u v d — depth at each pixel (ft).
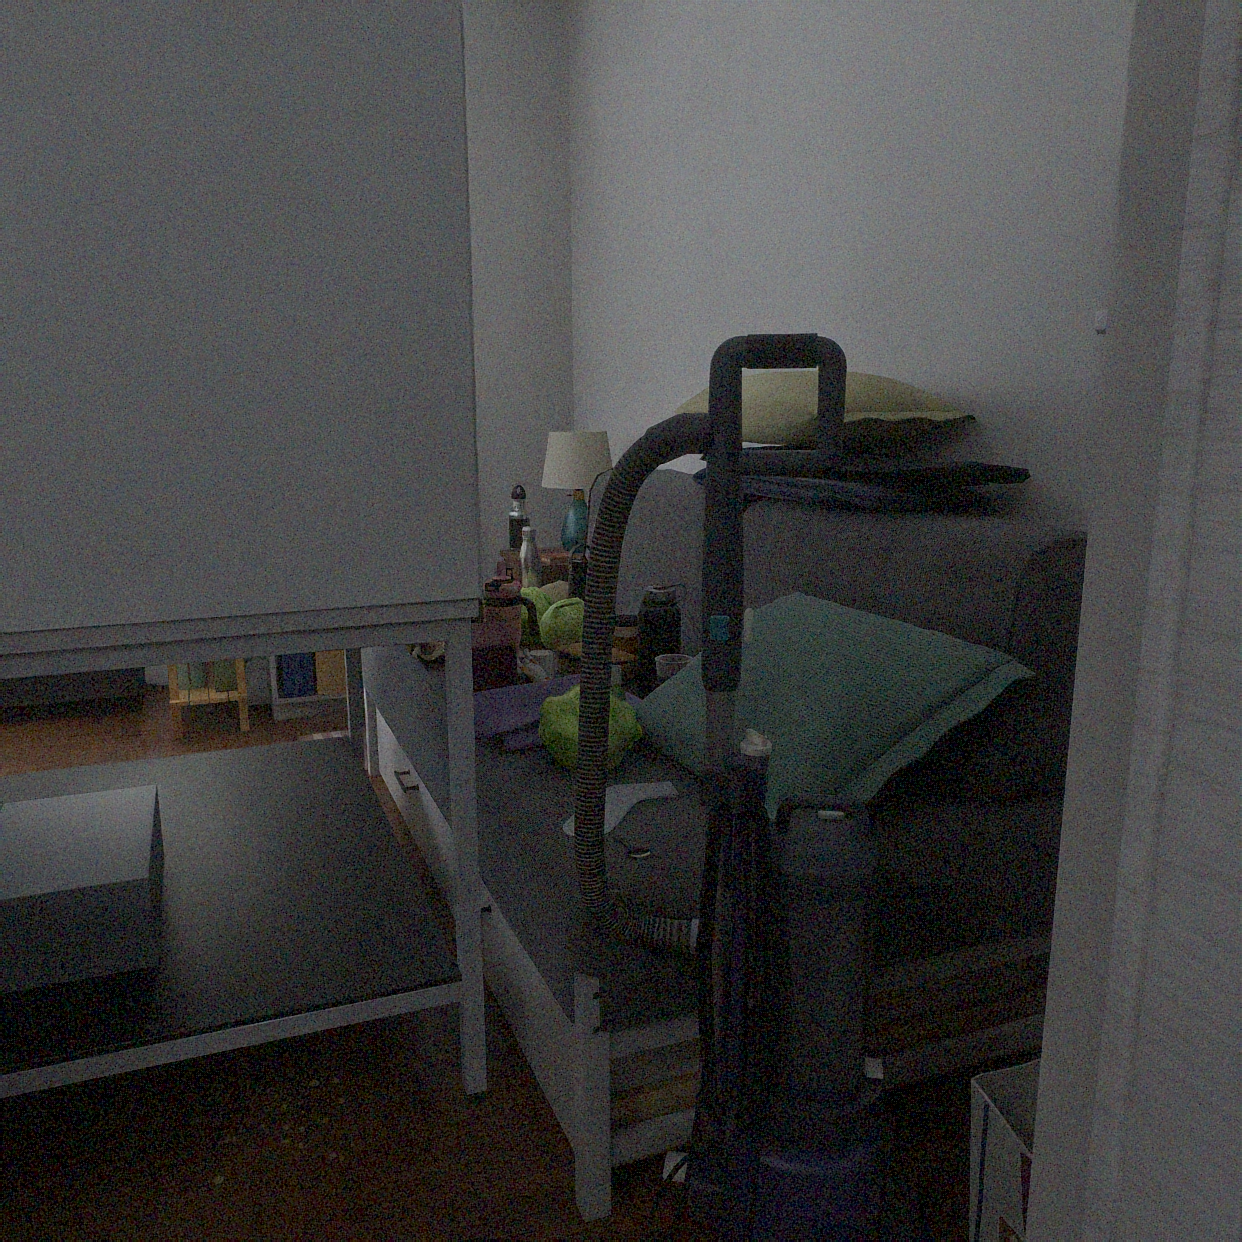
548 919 4.736
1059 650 5.116
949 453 6.837
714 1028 3.843
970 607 5.347
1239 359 1.511
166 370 4.228
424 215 4.471
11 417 4.064
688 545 8.357
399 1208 4.765
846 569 6.339
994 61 6.185
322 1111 5.418
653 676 7.176
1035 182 5.968
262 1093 5.562
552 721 5.730
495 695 6.709
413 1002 5.220
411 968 5.348
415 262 4.495
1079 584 5.115
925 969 5.150
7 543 4.142
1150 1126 1.775
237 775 8.120
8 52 3.838
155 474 4.287
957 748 5.380
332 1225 4.669
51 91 3.908
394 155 4.382
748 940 4.051
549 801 5.430
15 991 5.159
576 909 4.470
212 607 4.467
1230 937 1.602
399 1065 5.790
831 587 6.488
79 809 6.163
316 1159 5.076
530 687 6.818
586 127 12.271
